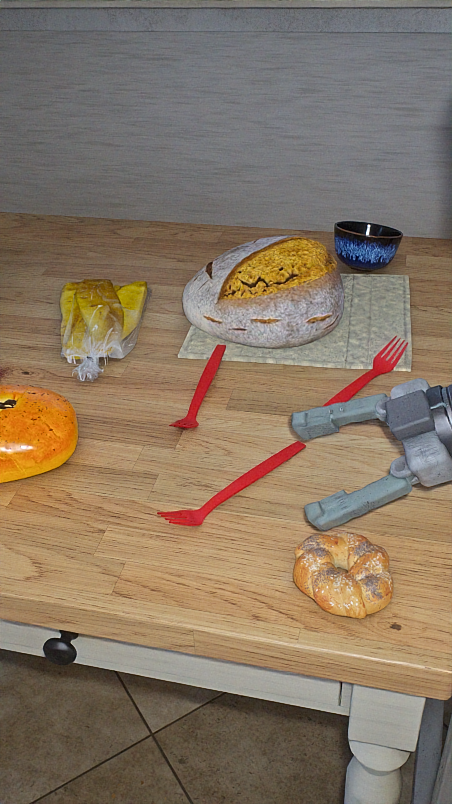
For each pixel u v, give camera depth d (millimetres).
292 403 919
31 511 785
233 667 744
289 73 1720
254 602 679
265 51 1706
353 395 920
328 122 1762
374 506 676
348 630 651
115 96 1844
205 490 800
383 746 746
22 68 1859
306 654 644
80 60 1814
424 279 1165
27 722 1422
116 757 1361
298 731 1388
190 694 1457
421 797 1147
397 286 1142
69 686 1481
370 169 1801
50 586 703
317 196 1869
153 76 1796
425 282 1157
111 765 1349
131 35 1754
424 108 1696
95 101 1863
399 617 660
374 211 1857
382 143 1761
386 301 1106
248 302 977
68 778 1333
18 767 1353
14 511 785
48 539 751
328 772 1325
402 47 1636
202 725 1405
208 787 1311
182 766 1343
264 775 1325
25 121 1936
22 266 1256
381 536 738
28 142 1967
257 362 995
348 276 1174
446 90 1664
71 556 732
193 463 836
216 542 740
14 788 1322
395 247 1147
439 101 1680
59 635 783
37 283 1204
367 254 1137
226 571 710
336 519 679
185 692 1461
